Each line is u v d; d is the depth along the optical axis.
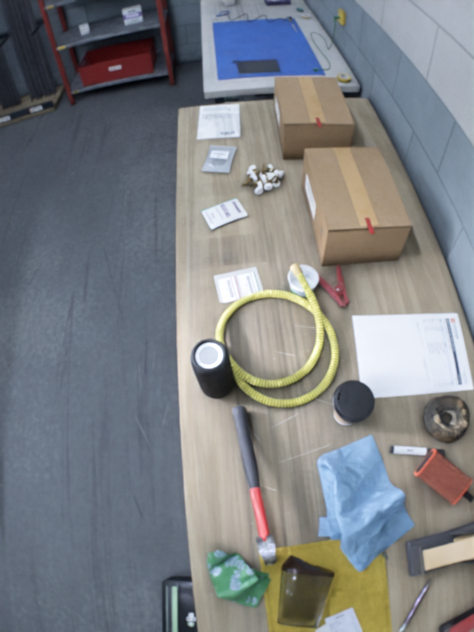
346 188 1.044
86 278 2.177
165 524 1.589
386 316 1.035
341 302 1.041
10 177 2.655
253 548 0.795
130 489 1.663
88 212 2.407
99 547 1.536
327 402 0.940
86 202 2.450
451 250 1.081
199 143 1.373
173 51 3.086
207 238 1.171
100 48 2.920
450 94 0.896
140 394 1.866
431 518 0.795
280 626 0.703
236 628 0.706
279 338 1.021
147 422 1.804
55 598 1.406
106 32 2.544
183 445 0.908
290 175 1.278
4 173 2.688
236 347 1.015
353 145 1.345
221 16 1.970
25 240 2.341
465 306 1.036
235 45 1.747
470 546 0.638
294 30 1.831
